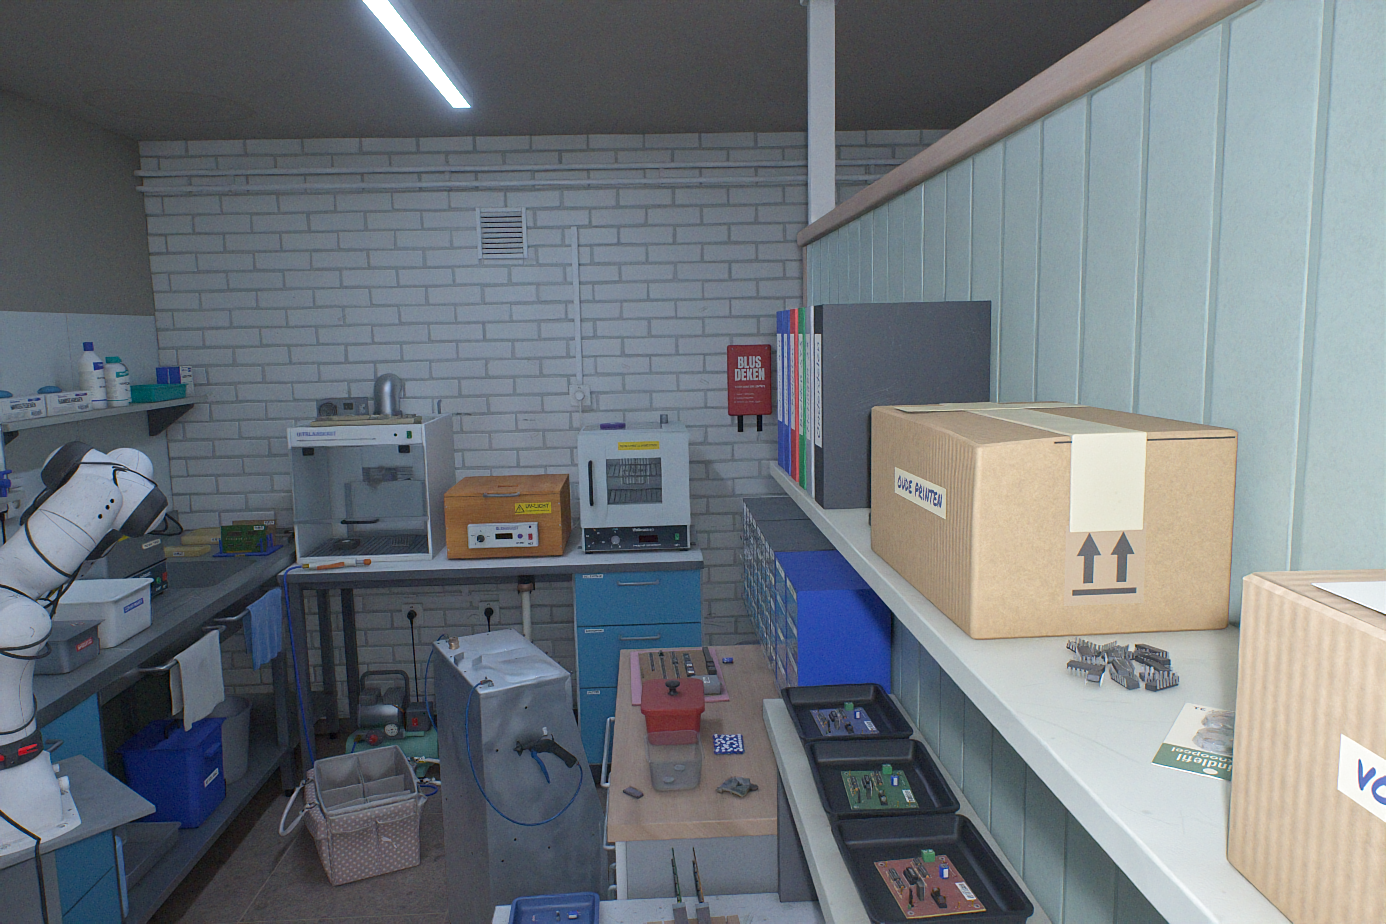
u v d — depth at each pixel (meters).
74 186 3.336
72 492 1.668
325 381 3.926
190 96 3.107
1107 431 0.605
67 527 1.637
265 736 3.604
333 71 2.856
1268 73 0.588
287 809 3.103
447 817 2.686
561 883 2.439
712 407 4.010
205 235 3.829
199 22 2.392
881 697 1.458
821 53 2.254
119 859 2.461
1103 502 0.602
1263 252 0.597
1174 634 0.614
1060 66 0.842
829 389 1.048
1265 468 0.601
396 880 2.984
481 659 2.488
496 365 3.945
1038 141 0.930
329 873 2.959
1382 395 0.504
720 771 1.735
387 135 3.773
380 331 3.907
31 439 3.060
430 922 2.765
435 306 3.906
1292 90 0.567
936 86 3.201
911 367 1.048
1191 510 0.607
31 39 2.494
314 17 2.374
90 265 3.419
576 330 3.924
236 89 3.034
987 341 1.048
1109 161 0.790
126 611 2.504
